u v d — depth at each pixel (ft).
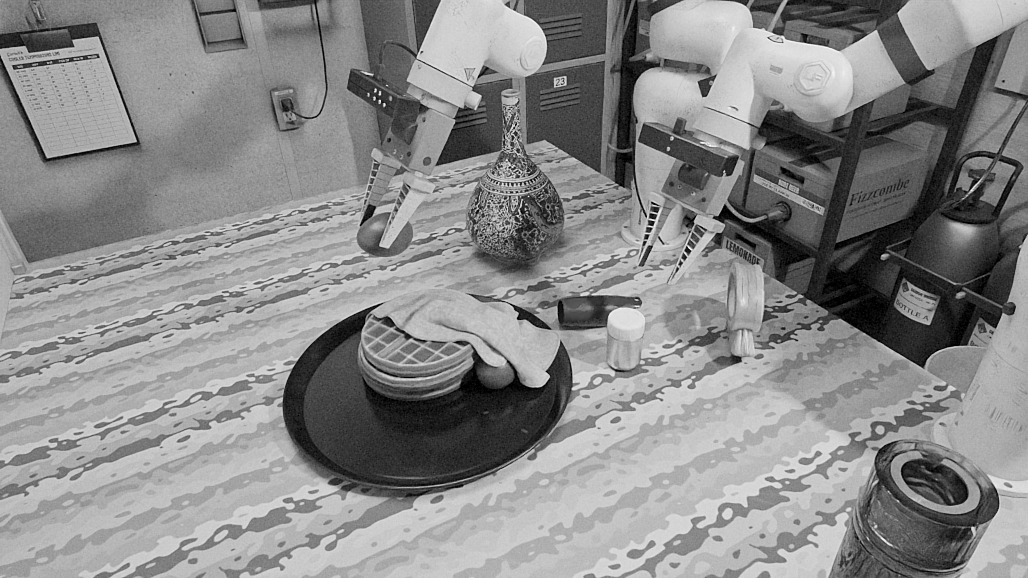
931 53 2.413
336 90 6.555
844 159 5.476
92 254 4.192
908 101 6.205
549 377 3.042
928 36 2.381
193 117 6.090
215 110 6.145
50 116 5.515
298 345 3.321
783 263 6.821
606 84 6.302
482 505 2.463
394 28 5.505
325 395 2.998
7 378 3.193
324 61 6.221
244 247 4.191
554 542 2.319
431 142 2.577
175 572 2.279
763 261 6.718
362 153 6.994
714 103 2.634
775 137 6.614
